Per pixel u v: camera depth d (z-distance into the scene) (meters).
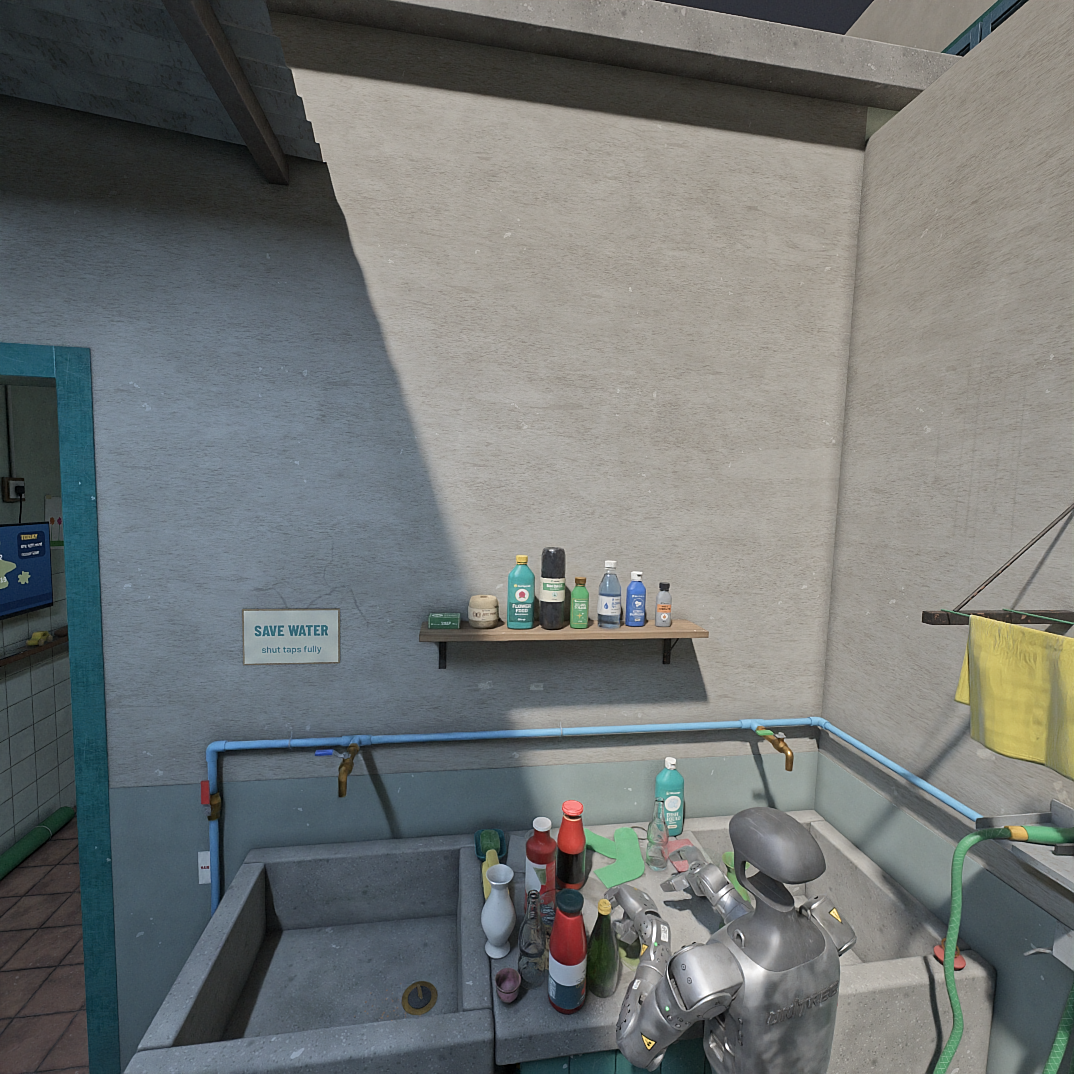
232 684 1.463
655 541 1.615
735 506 1.645
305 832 1.527
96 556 1.377
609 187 1.500
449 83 1.412
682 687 1.672
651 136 1.505
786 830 0.819
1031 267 1.135
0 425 2.460
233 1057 0.949
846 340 1.653
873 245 1.566
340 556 1.477
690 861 1.256
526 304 1.494
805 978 0.804
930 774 1.355
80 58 1.106
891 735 1.477
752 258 1.583
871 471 1.561
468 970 1.137
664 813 1.600
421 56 1.396
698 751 1.700
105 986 1.476
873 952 1.446
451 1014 1.040
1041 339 1.114
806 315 1.625
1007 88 1.190
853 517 1.629
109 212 1.319
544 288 1.497
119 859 1.455
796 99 1.560
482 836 1.527
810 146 1.580
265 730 1.487
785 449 1.654
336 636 1.490
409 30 1.378
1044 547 1.102
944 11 3.856
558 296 1.505
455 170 1.434
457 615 1.478
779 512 1.669
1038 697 0.842
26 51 1.098
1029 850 0.989
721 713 1.701
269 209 1.373
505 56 1.427
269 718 1.486
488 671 1.571
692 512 1.625
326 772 1.524
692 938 1.237
